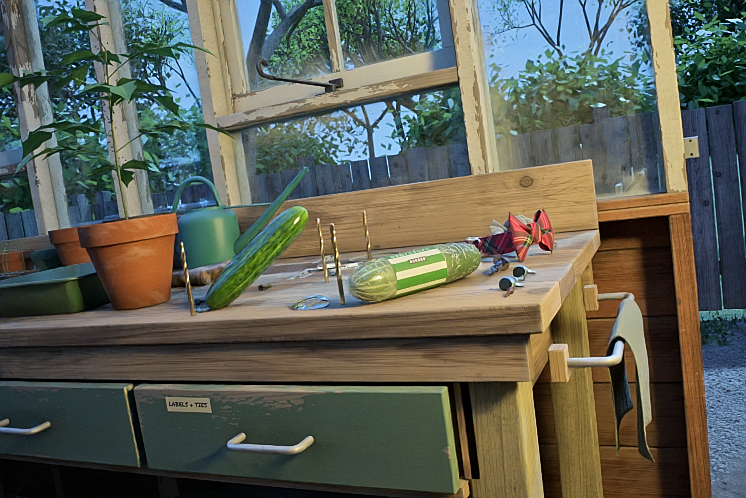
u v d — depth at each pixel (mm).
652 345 1308
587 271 1217
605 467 1385
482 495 747
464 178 1293
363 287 760
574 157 3900
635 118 3729
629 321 891
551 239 969
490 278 848
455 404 744
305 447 763
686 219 1168
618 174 3814
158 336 877
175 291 1181
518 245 937
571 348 1201
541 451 1438
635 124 3734
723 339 3318
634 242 1294
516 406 714
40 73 968
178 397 860
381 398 734
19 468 2226
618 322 884
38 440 999
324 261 1015
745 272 3611
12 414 1016
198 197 5101
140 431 920
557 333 1208
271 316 798
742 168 3538
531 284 764
